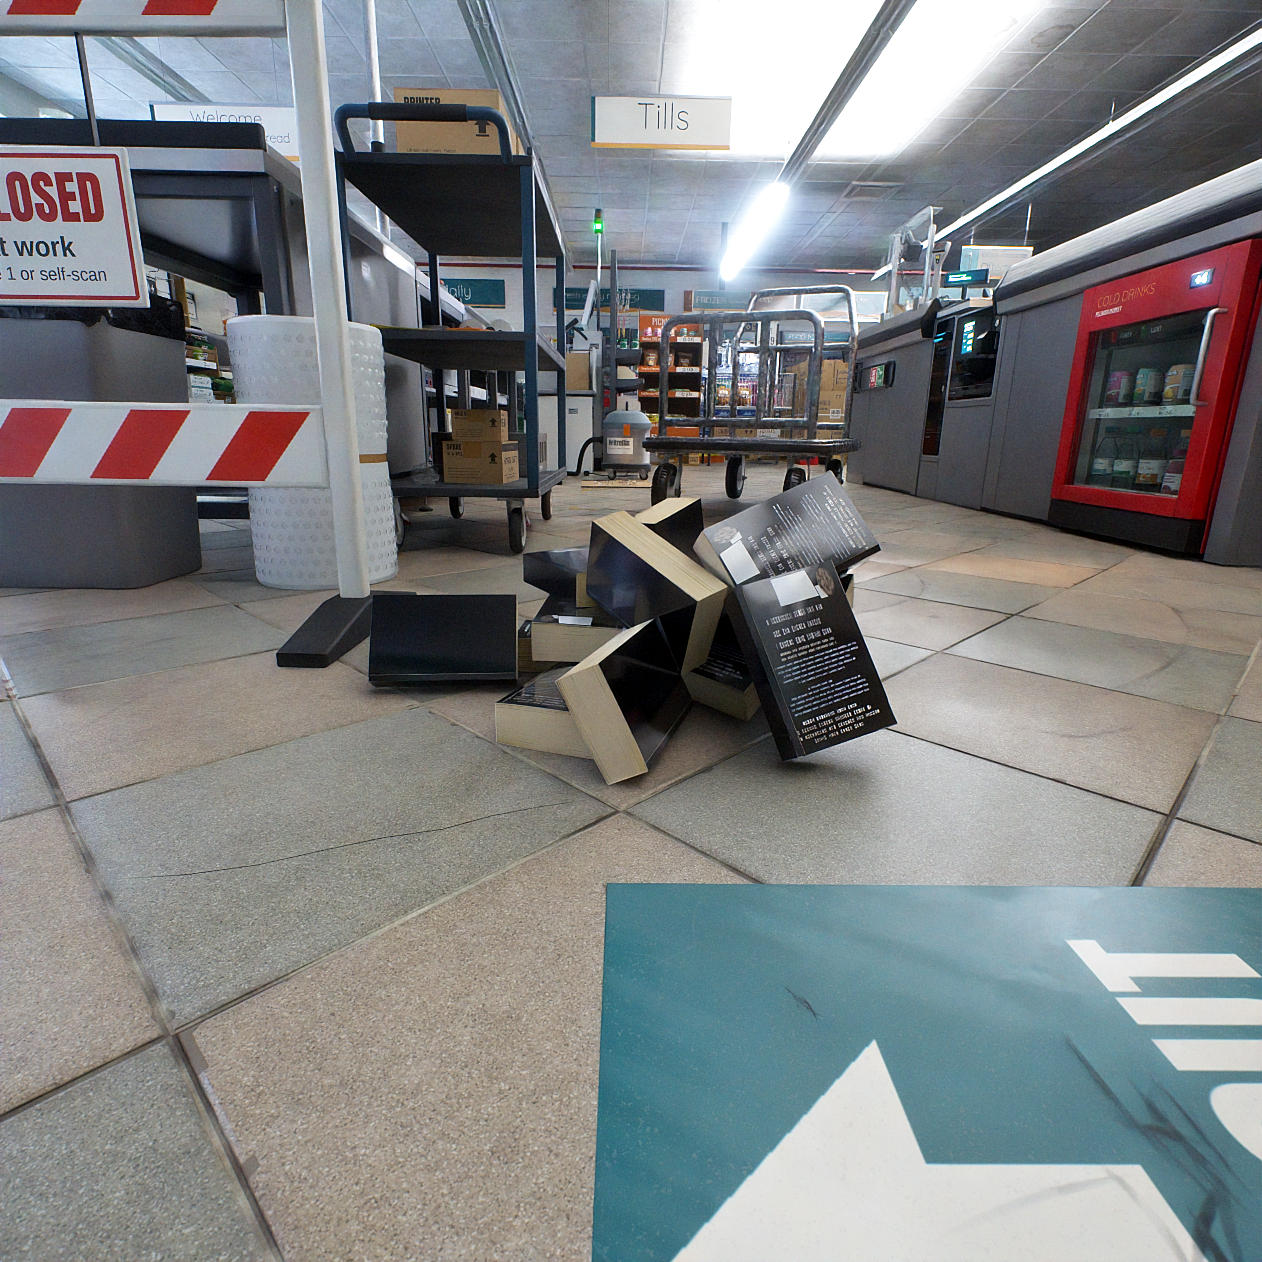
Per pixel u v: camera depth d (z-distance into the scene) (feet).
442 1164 1.021
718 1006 1.306
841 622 2.290
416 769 2.202
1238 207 5.630
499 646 2.833
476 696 2.809
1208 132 22.674
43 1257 0.899
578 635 2.723
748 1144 1.053
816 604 2.294
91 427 3.440
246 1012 1.280
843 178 27.205
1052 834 1.895
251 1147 1.040
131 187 3.200
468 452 6.152
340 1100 1.115
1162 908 1.598
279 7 2.975
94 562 4.454
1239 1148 1.059
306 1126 1.073
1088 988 1.362
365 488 4.642
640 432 15.036
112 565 4.461
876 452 14.230
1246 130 22.451
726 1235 0.933
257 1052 1.198
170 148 4.779
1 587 4.505
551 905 1.580
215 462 3.469
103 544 4.421
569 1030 1.252
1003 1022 1.280
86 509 4.356
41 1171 1.003
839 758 2.320
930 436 11.735
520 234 6.922
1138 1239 0.936
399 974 1.374
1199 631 3.936
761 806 2.014
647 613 2.598
